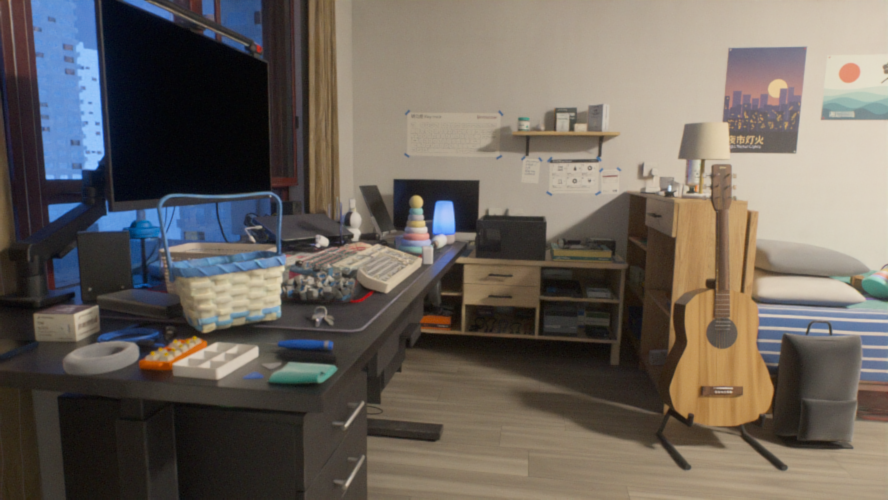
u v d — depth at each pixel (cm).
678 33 332.8
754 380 209.8
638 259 351.0
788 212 336.8
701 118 337.2
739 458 207.3
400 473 193.7
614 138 346.4
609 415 242.6
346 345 91.4
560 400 257.9
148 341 89.0
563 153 352.3
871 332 226.2
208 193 148.0
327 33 293.3
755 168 336.3
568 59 344.2
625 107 342.9
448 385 274.0
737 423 209.5
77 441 110.3
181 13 127.8
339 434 122.4
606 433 225.7
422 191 353.5
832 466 202.5
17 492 124.1
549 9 342.0
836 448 215.7
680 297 219.4
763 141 333.5
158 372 78.2
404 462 201.1
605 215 353.5
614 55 339.9
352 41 363.0
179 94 134.4
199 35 141.4
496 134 356.9
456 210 351.8
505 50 349.2
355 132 370.9
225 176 155.9
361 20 360.3
